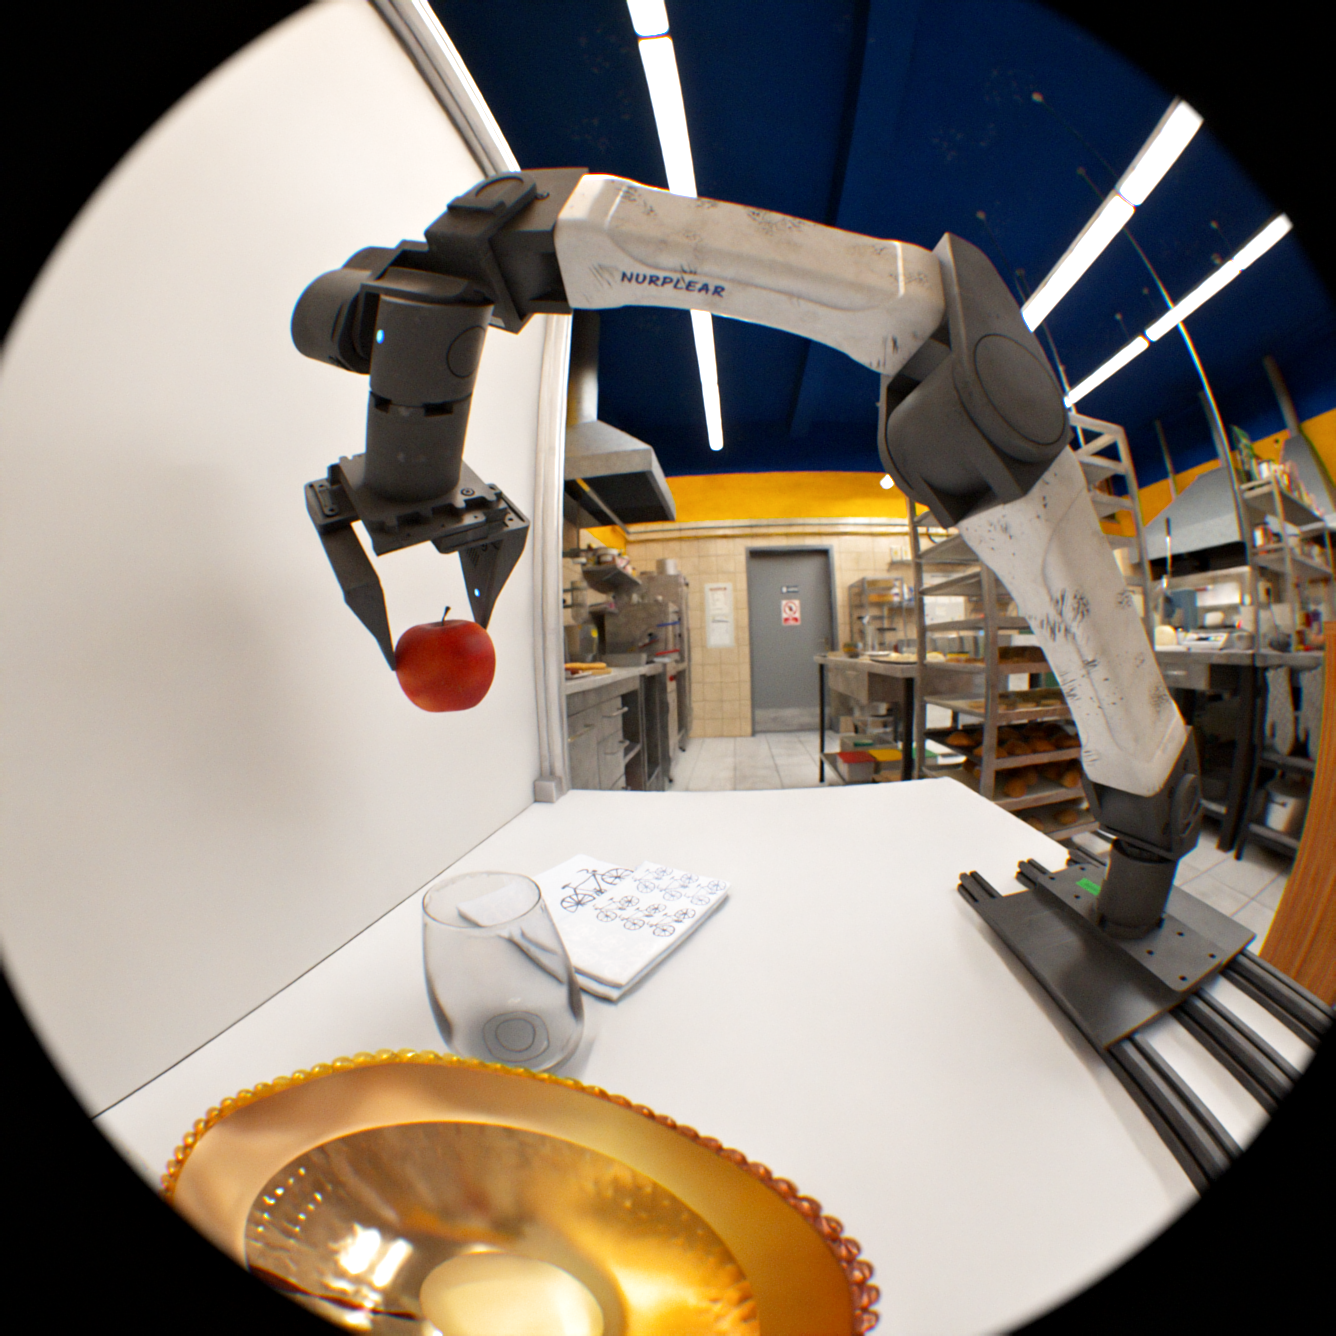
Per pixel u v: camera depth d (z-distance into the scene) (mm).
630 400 4467
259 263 156
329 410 291
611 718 1790
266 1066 121
